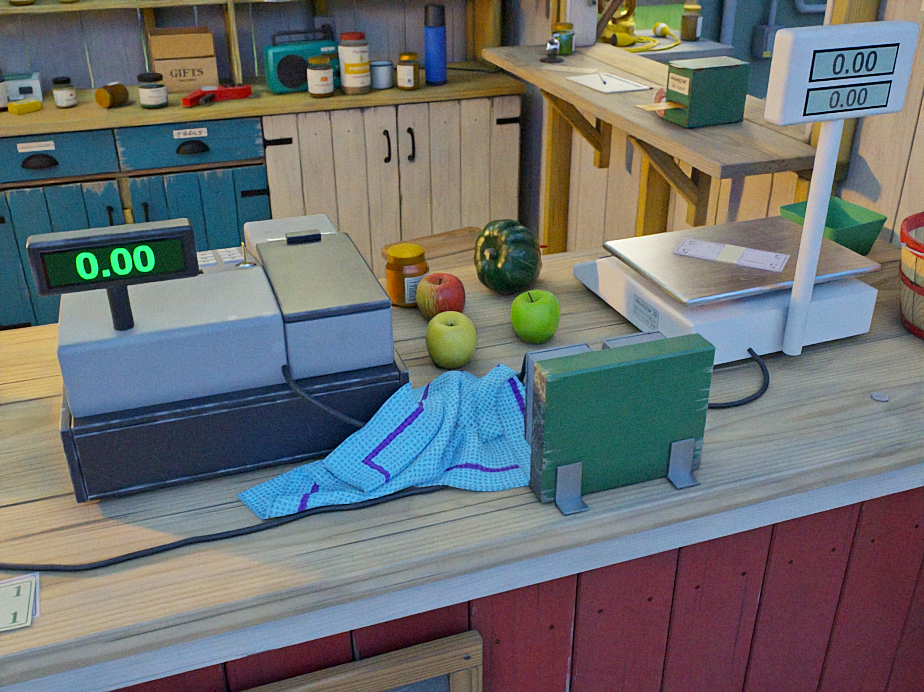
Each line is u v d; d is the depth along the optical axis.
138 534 0.973
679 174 2.202
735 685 1.338
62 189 2.860
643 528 1.028
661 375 0.987
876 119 1.812
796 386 1.242
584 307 1.464
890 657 1.444
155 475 1.022
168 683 0.989
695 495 1.033
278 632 0.985
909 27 1.100
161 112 2.860
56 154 2.808
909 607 1.405
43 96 3.046
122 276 0.949
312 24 3.417
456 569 0.961
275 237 1.275
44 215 2.876
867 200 1.869
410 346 1.348
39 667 0.843
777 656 1.342
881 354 1.322
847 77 1.097
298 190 3.112
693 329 1.230
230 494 1.034
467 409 1.108
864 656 1.418
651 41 3.567
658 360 0.977
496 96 3.202
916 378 1.260
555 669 1.190
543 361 0.967
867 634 1.395
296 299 1.047
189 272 0.971
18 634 0.847
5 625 0.855
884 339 1.367
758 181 2.197
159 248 0.949
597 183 3.000
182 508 1.012
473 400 1.123
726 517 1.143
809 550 1.258
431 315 1.396
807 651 1.361
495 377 1.172
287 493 1.028
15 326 2.994
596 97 2.275
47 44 3.157
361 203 3.207
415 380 1.260
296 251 1.176
